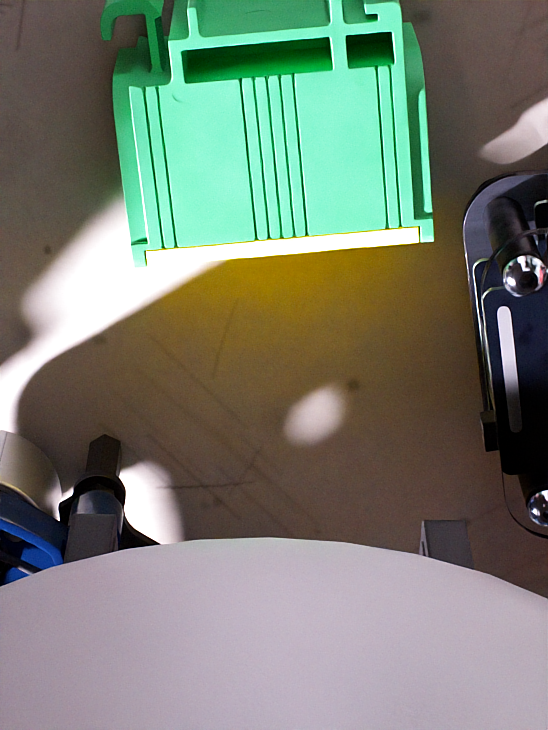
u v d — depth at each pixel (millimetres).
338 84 286
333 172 293
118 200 327
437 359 342
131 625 124
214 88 286
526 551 361
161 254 299
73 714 115
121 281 334
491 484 354
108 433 348
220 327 338
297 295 335
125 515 356
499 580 137
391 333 339
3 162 323
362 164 292
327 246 299
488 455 351
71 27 312
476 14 312
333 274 334
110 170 324
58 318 337
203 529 357
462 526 166
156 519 356
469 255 323
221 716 113
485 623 128
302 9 292
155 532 358
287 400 345
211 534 358
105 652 121
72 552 161
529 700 120
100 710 115
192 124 289
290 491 354
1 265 332
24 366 341
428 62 316
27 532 313
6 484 321
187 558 132
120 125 289
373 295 336
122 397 344
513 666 123
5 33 313
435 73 317
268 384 344
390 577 131
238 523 357
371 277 334
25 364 341
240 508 355
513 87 318
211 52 298
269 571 130
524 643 127
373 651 121
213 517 356
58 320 337
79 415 346
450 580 133
